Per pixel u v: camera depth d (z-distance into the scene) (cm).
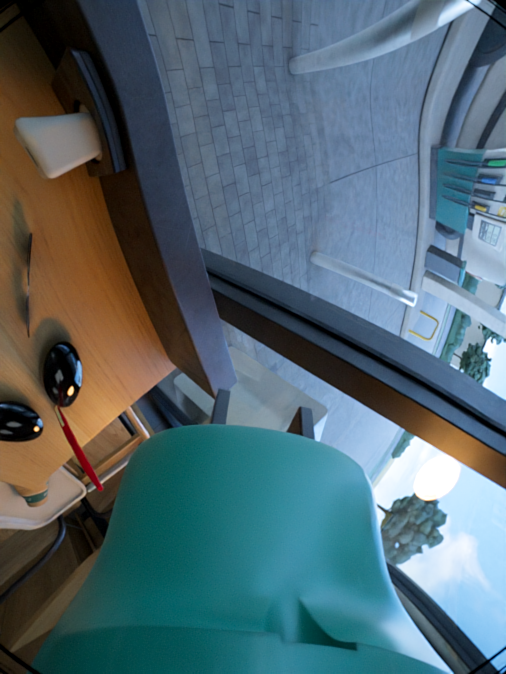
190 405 190.7
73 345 31.7
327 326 30.3
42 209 21.5
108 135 15.9
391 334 29.1
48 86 17.9
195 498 5.4
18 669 115.8
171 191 22.2
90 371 34.9
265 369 208.6
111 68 13.4
